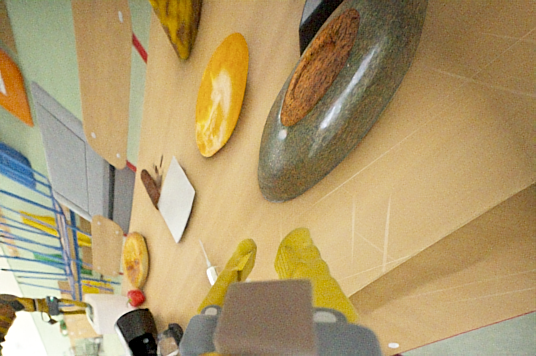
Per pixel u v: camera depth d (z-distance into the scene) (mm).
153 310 596
